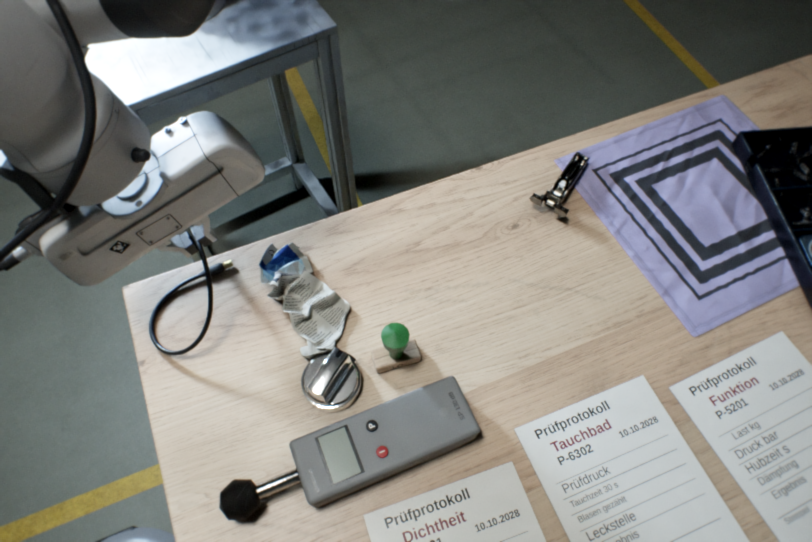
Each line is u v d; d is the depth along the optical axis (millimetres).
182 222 547
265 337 635
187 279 662
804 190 711
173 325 642
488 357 622
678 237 697
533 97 2075
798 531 536
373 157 1939
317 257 685
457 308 651
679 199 724
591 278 670
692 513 544
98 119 417
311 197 1858
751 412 591
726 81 2113
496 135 1986
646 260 681
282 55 1010
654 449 573
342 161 1313
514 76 2128
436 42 2221
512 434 582
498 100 2068
